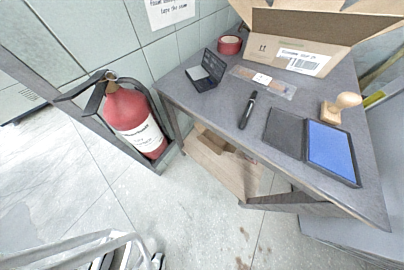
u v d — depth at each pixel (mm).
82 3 225
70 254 663
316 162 215
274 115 298
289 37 365
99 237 472
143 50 365
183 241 669
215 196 792
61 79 246
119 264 630
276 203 370
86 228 728
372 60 1004
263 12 304
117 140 426
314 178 210
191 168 912
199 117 331
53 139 1155
